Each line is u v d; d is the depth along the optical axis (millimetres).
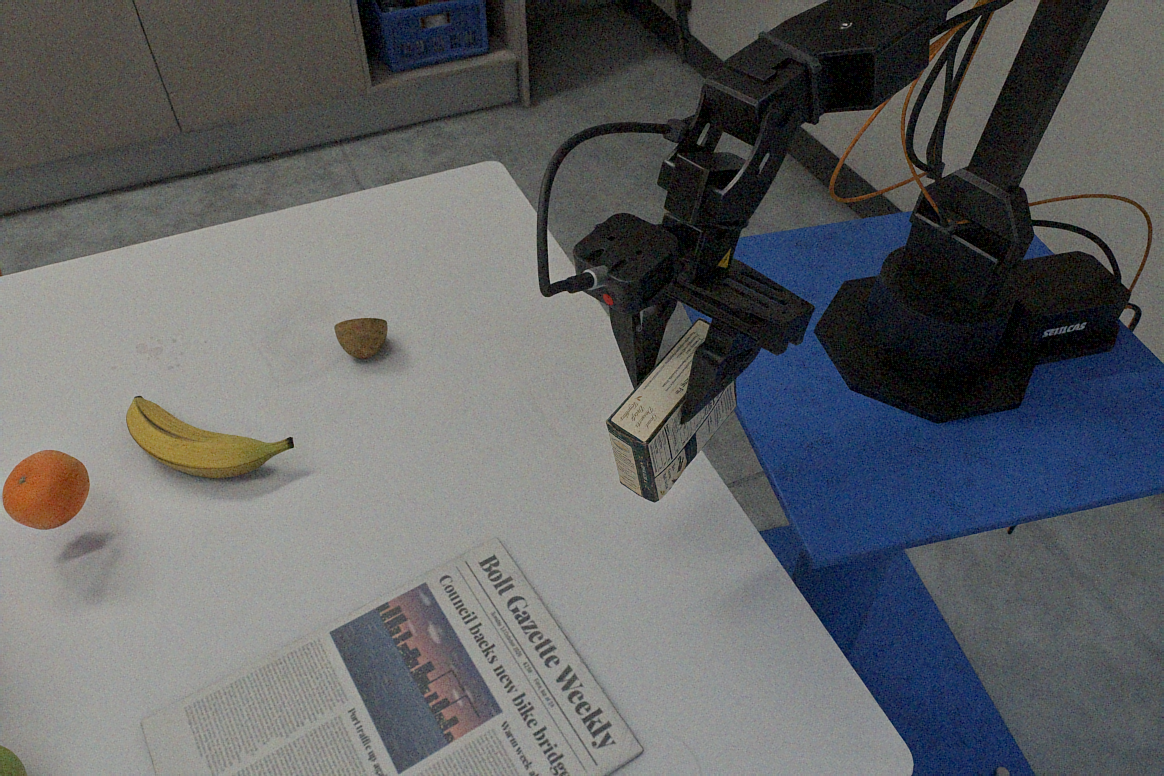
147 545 739
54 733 629
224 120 2357
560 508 760
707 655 665
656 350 628
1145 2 1445
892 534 741
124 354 898
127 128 2271
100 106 2210
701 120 535
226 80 2290
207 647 674
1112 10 1501
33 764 614
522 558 726
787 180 2413
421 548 734
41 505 683
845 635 1226
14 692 651
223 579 715
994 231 765
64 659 669
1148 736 1356
